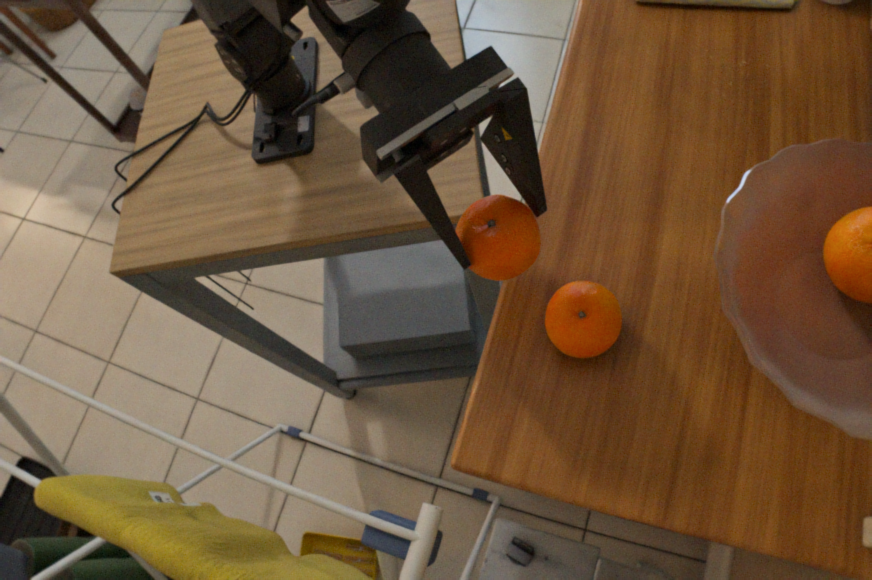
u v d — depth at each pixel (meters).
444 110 0.324
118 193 1.799
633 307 0.456
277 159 0.622
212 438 1.383
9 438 1.481
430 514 0.365
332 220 0.577
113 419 1.451
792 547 0.359
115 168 0.680
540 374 0.446
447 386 1.343
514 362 0.454
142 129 0.690
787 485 0.377
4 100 2.167
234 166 0.632
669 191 0.494
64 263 1.717
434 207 0.341
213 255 0.587
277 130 0.629
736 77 0.534
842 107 0.499
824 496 0.369
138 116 1.761
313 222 0.580
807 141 0.491
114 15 2.266
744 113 0.515
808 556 0.355
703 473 0.392
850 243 0.373
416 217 0.562
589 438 0.419
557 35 1.754
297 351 1.043
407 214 0.565
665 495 0.391
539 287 0.477
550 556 0.930
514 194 1.533
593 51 0.576
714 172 0.494
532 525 1.178
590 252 0.483
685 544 1.105
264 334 0.913
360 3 0.290
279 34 0.538
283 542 0.511
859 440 0.380
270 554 0.470
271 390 1.413
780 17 0.558
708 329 0.437
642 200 0.495
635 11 0.592
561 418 0.429
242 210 0.603
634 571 0.690
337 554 1.205
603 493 0.400
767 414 0.401
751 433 0.397
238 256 0.593
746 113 0.514
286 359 0.989
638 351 0.440
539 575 0.920
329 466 1.307
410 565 0.353
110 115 1.979
